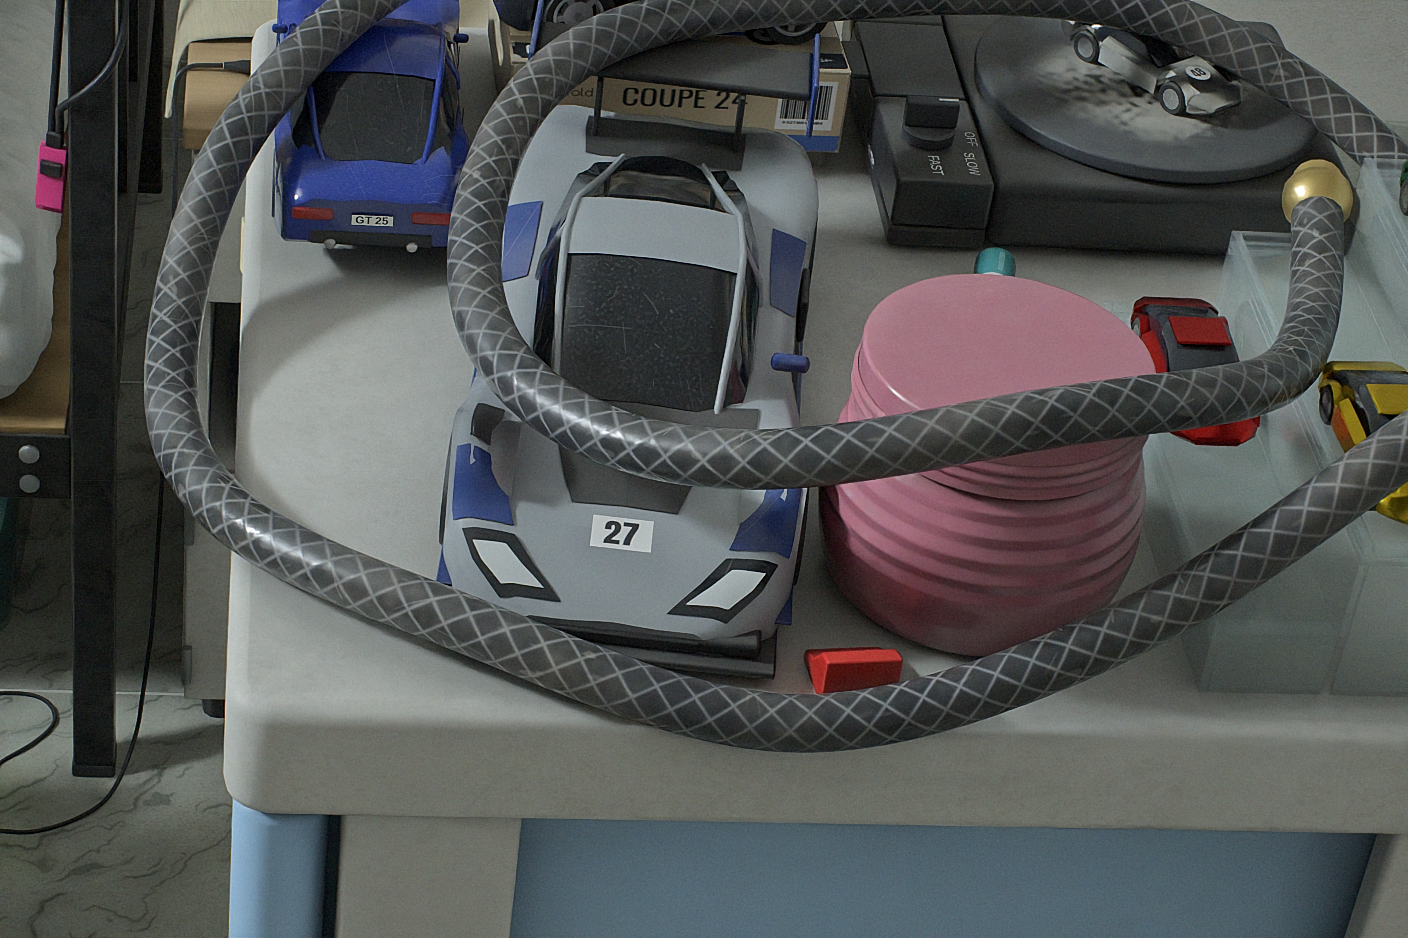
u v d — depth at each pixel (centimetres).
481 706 89.8
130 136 269.6
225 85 227.4
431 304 105.9
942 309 93.9
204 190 103.3
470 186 98.8
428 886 93.7
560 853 96.1
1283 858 99.1
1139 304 104.3
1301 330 96.2
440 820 92.2
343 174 105.5
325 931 98.2
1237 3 336.9
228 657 90.9
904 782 92.5
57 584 271.4
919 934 99.7
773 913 98.5
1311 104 113.7
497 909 94.5
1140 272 112.6
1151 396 88.8
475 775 90.7
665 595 91.6
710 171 105.6
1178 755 92.9
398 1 110.4
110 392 230.7
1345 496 89.3
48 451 233.8
